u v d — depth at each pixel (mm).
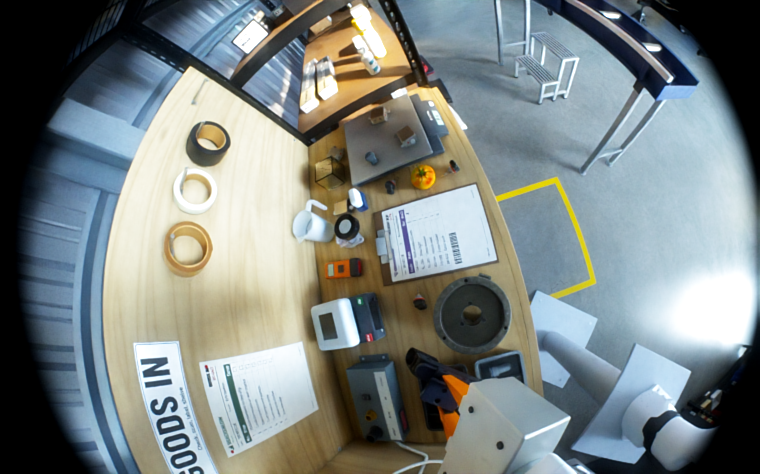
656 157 730
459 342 385
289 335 500
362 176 626
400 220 594
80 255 145
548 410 96
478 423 119
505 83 1391
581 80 1061
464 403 146
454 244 523
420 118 592
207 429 211
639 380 231
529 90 1291
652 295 719
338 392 577
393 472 347
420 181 537
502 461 81
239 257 431
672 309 594
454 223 530
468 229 513
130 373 134
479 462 99
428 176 530
